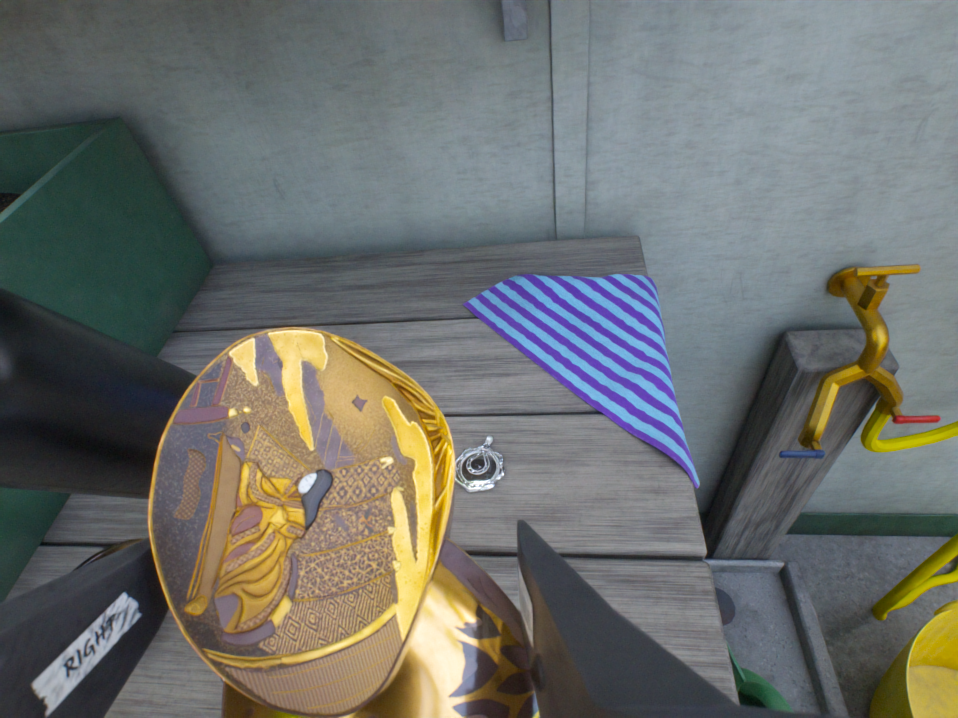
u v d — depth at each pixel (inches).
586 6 19.06
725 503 40.69
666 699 2.47
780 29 19.25
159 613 4.38
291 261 27.51
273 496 4.54
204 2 20.07
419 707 3.87
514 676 4.05
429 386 20.58
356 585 4.22
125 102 23.21
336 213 26.59
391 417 4.87
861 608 43.29
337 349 5.09
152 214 24.02
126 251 22.48
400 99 22.18
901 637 41.61
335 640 4.01
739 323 29.90
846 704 39.35
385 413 4.90
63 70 22.39
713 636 13.66
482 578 4.48
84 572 3.89
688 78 20.70
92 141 21.00
